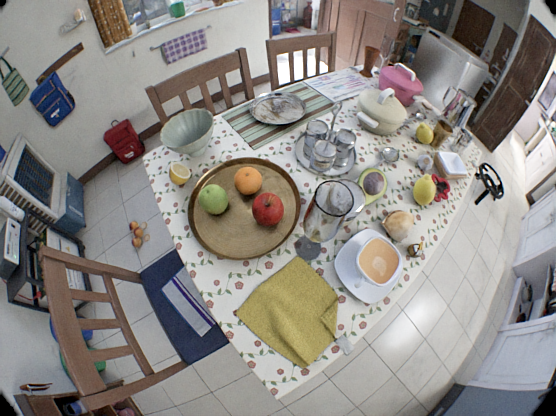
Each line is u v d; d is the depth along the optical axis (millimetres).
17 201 587
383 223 439
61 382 361
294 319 362
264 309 372
